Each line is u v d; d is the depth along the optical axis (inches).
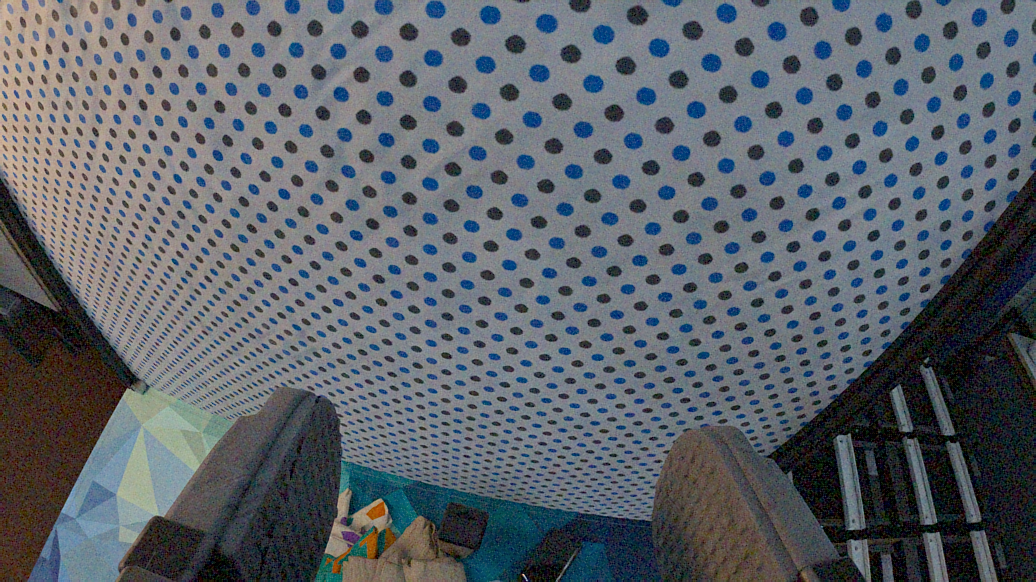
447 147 8.57
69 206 12.24
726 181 7.85
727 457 3.14
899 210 7.12
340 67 7.65
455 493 22.02
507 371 13.44
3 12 6.84
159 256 13.04
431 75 7.55
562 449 16.56
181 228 11.76
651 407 13.55
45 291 22.93
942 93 5.27
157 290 14.65
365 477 22.04
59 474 41.98
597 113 7.52
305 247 11.29
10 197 12.67
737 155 7.42
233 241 11.69
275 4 6.82
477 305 11.61
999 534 27.67
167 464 20.44
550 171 8.54
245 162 9.61
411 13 6.76
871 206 7.28
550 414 14.80
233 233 11.45
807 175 7.28
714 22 5.90
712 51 6.25
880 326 9.38
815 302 9.36
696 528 3.24
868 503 32.08
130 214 11.80
